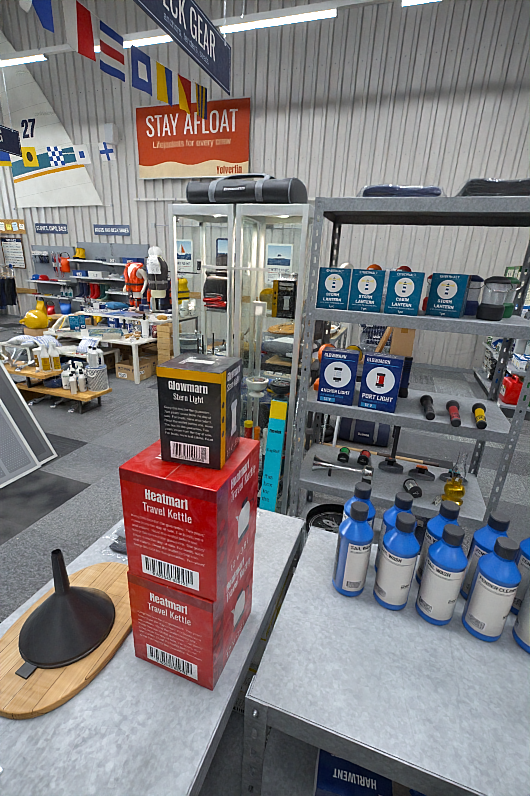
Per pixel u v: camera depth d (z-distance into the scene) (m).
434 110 5.359
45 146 6.795
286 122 6.025
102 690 0.590
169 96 5.237
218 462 0.516
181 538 0.519
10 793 0.473
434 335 6.260
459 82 5.201
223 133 6.324
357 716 0.573
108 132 6.827
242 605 0.674
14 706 0.549
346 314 1.562
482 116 5.230
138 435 3.445
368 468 1.852
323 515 2.292
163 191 7.072
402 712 0.582
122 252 7.681
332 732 0.553
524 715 0.586
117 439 3.348
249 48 5.911
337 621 0.726
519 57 4.926
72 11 3.726
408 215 1.742
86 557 0.849
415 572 0.855
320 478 1.904
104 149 6.995
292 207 1.585
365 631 0.709
